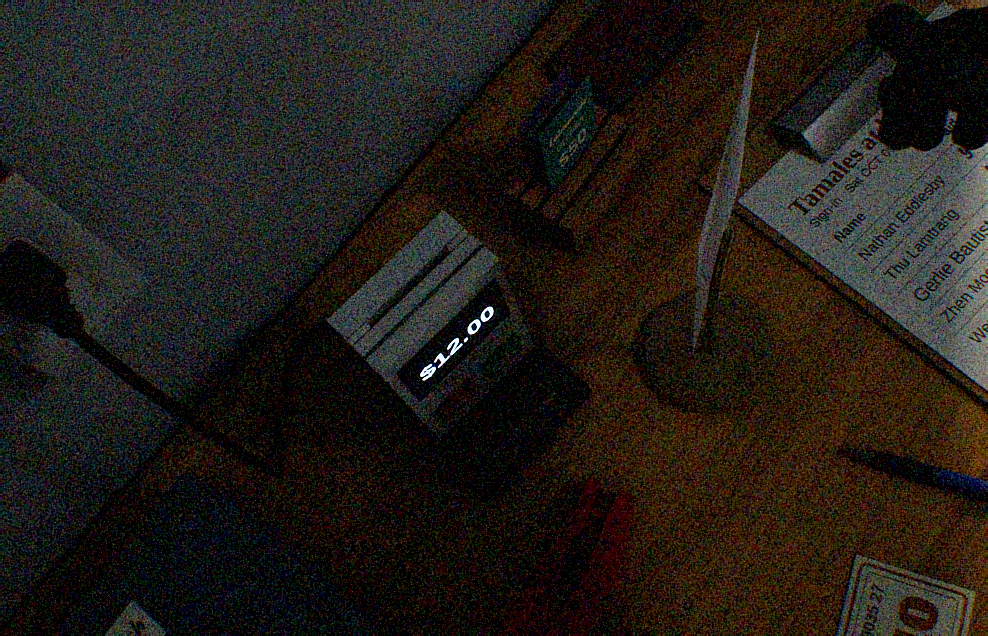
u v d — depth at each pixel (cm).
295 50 55.6
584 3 72.7
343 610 50.7
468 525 58.9
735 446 57.6
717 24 69.6
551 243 65.3
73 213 49.5
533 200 63.0
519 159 68.5
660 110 67.7
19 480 58.0
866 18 67.3
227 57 51.8
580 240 63.8
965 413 55.7
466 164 69.2
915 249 59.6
